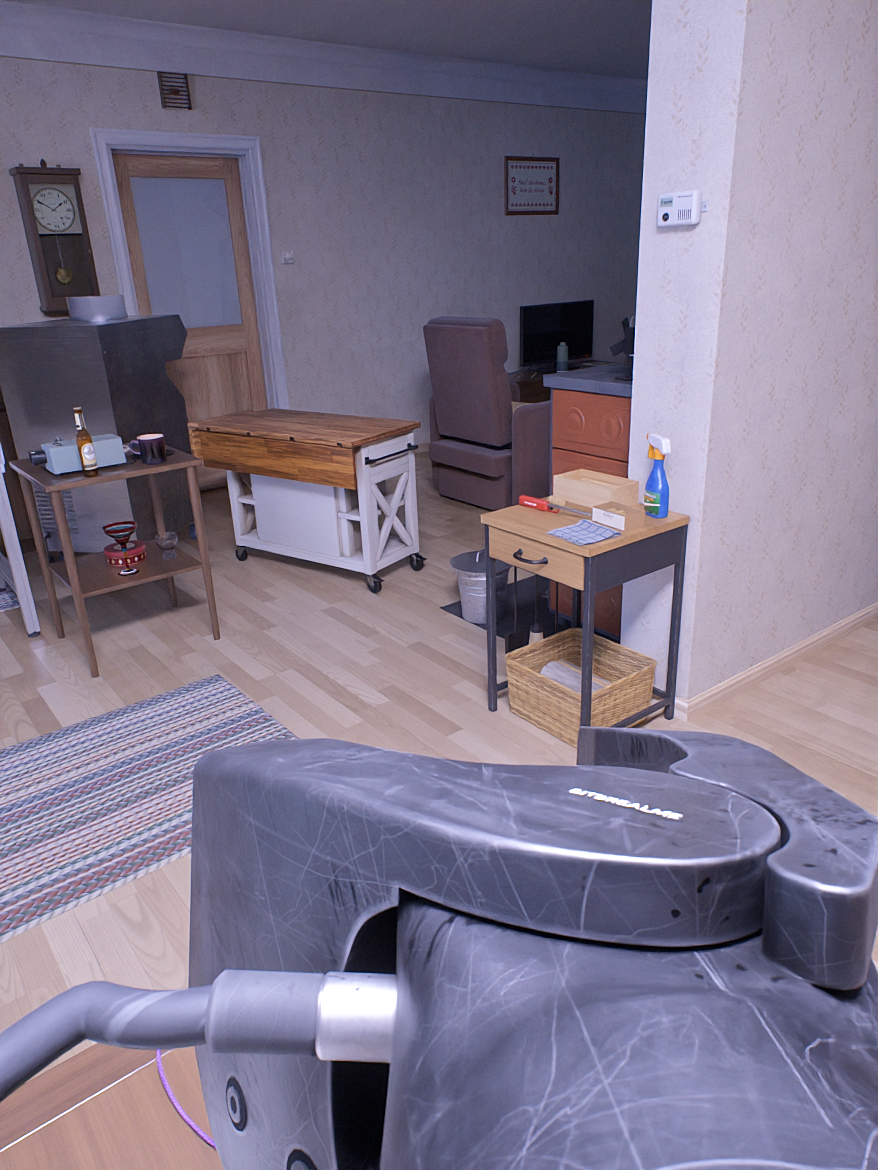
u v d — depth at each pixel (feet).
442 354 14.855
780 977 0.318
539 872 0.340
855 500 9.388
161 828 7.167
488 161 19.528
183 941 5.979
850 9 6.949
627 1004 0.282
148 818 7.305
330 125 17.004
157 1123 2.103
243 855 0.467
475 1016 0.308
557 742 8.170
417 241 18.957
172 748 8.348
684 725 8.364
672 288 7.312
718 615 8.316
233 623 11.228
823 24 6.796
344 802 0.402
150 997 0.384
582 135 21.005
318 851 0.413
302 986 0.384
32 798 7.665
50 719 9.029
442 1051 0.305
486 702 8.956
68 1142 2.070
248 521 13.455
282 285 17.302
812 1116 0.229
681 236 7.115
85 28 13.998
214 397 17.437
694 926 0.333
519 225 20.578
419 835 0.369
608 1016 0.277
